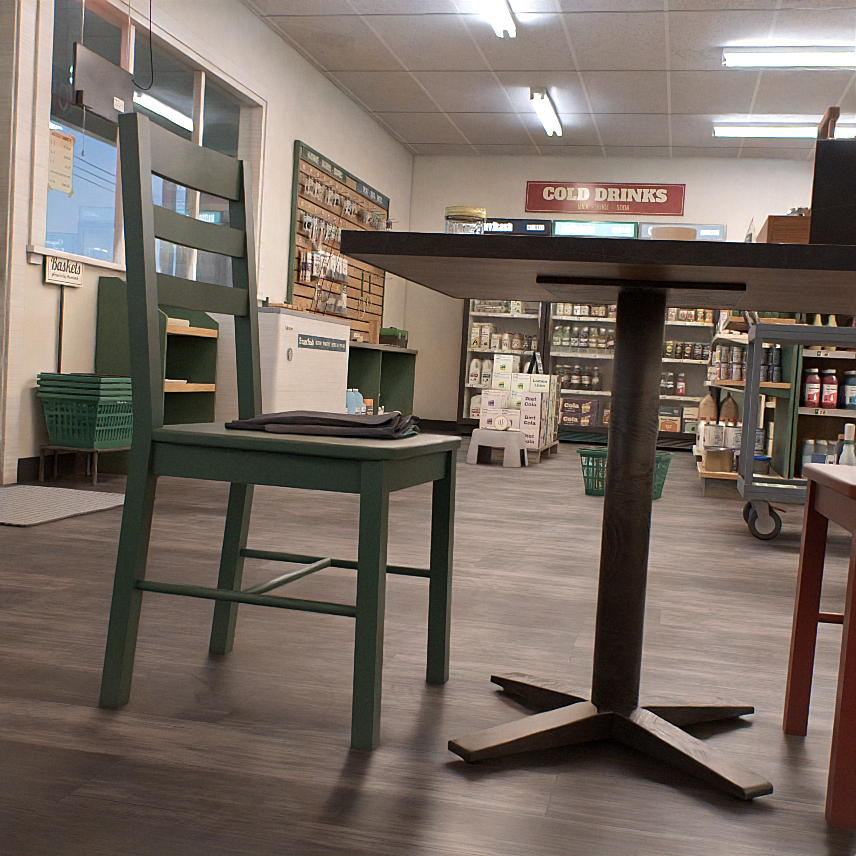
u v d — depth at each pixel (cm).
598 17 652.5
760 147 973.8
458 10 654.5
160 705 180.6
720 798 154.3
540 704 188.9
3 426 456.6
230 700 185.4
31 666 198.6
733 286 156.8
